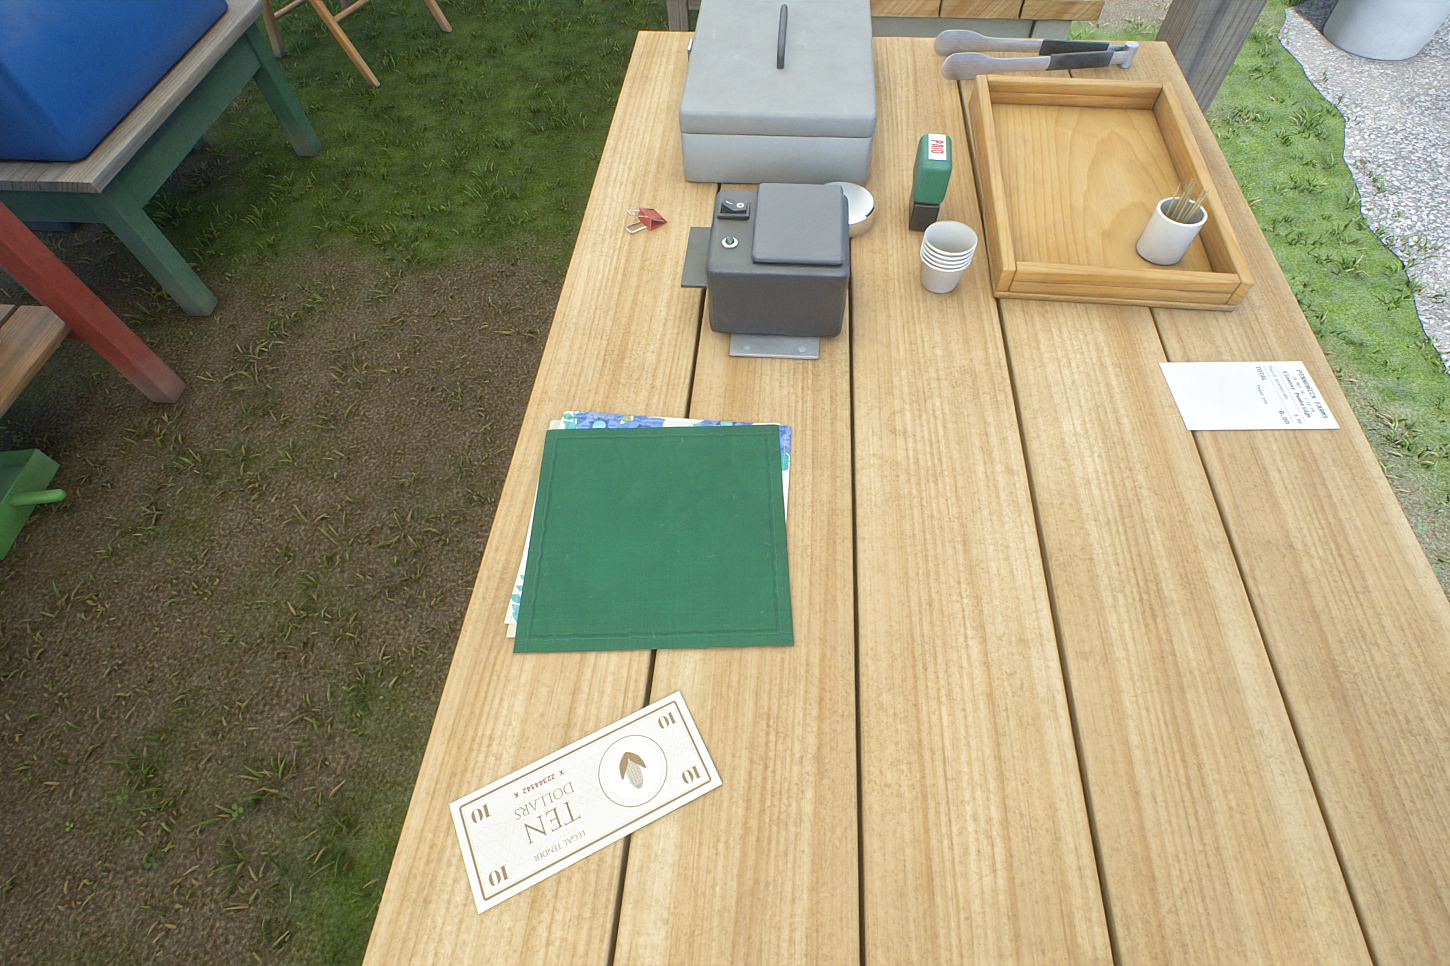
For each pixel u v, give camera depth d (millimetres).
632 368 630
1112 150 783
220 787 1262
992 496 555
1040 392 609
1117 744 452
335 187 2209
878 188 768
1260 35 2599
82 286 1498
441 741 459
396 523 1551
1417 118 2324
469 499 1582
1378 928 397
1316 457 569
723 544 531
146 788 1263
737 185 773
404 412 1719
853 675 480
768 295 599
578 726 463
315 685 1359
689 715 464
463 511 1565
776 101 716
